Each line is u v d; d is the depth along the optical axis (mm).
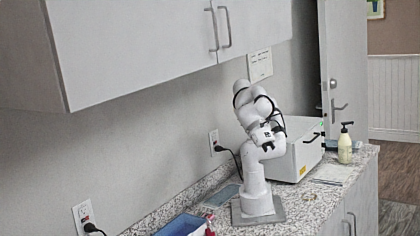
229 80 1925
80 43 874
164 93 1570
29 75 910
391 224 3002
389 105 4447
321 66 2326
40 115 1161
